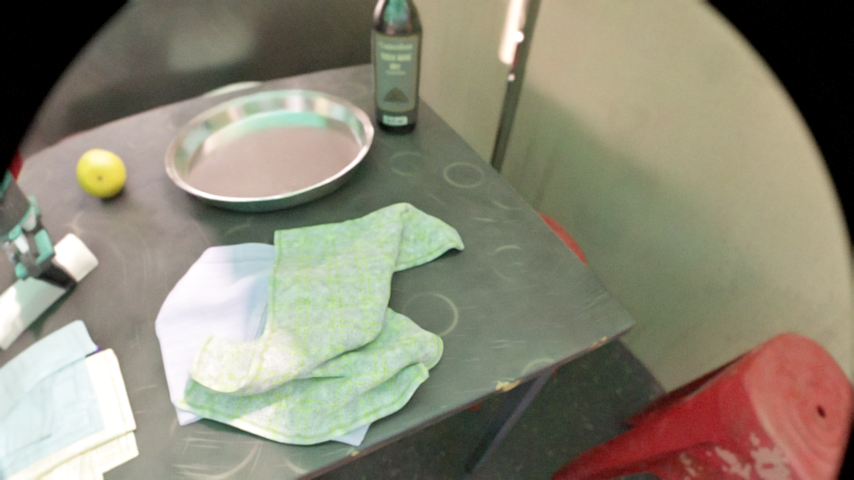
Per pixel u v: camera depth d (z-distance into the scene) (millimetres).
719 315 923
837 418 480
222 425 337
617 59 892
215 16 1226
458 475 1041
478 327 410
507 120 1390
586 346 405
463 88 1547
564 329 414
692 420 596
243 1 1232
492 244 480
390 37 482
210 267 422
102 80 1181
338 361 344
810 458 449
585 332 413
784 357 540
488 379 376
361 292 382
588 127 1064
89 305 401
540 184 1352
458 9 1355
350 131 603
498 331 408
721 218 830
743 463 519
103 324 388
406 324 381
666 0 704
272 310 362
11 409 298
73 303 401
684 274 976
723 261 861
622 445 752
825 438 465
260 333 370
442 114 1759
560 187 1262
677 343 1078
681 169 879
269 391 344
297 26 1395
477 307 424
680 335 1058
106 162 462
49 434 297
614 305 436
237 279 420
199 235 466
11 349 363
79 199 502
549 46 1061
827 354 545
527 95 1238
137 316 396
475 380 375
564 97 1094
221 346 357
